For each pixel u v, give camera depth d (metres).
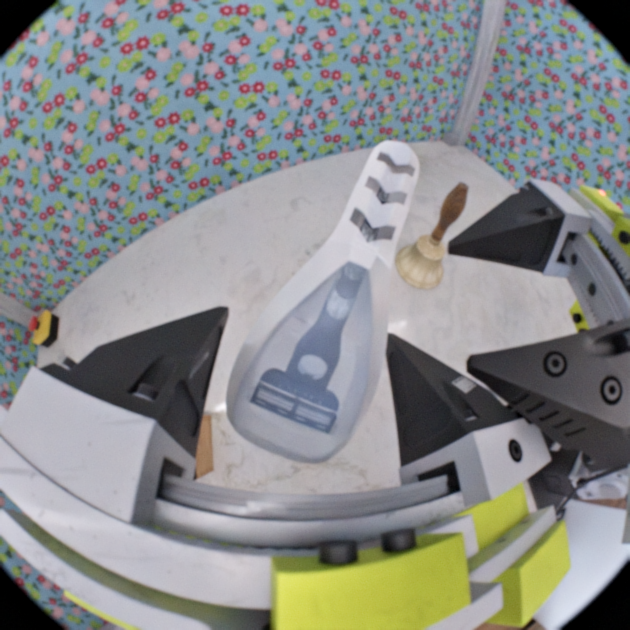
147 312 0.324
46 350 0.313
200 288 0.333
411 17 0.146
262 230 0.368
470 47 0.193
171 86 0.186
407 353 0.087
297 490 0.217
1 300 0.191
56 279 0.314
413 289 0.307
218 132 0.303
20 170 0.101
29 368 0.263
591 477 0.067
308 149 0.417
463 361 0.261
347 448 0.234
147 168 0.288
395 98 0.343
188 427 0.053
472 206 0.374
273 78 0.247
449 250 0.093
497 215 0.080
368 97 0.331
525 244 0.072
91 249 0.337
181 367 0.050
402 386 0.084
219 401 0.265
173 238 0.386
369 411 0.250
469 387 0.068
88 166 0.207
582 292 0.058
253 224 0.376
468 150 0.481
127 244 0.393
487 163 0.450
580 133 0.135
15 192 0.116
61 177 0.180
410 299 0.302
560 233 0.058
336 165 0.436
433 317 0.289
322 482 0.219
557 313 0.268
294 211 0.381
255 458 0.235
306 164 0.444
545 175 0.294
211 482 0.221
